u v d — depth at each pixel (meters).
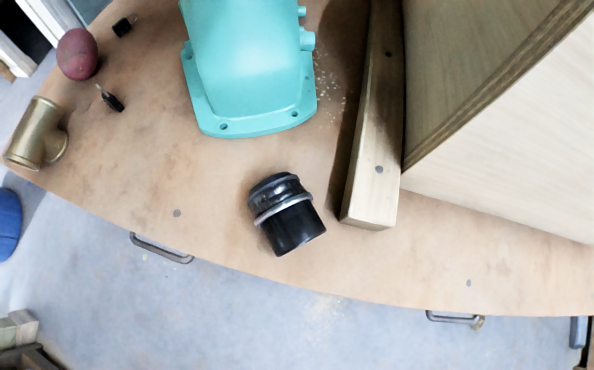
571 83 0.065
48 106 0.198
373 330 0.948
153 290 0.954
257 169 0.241
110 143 0.243
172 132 0.251
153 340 0.874
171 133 0.251
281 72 0.211
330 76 0.288
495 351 0.892
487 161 0.148
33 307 0.828
